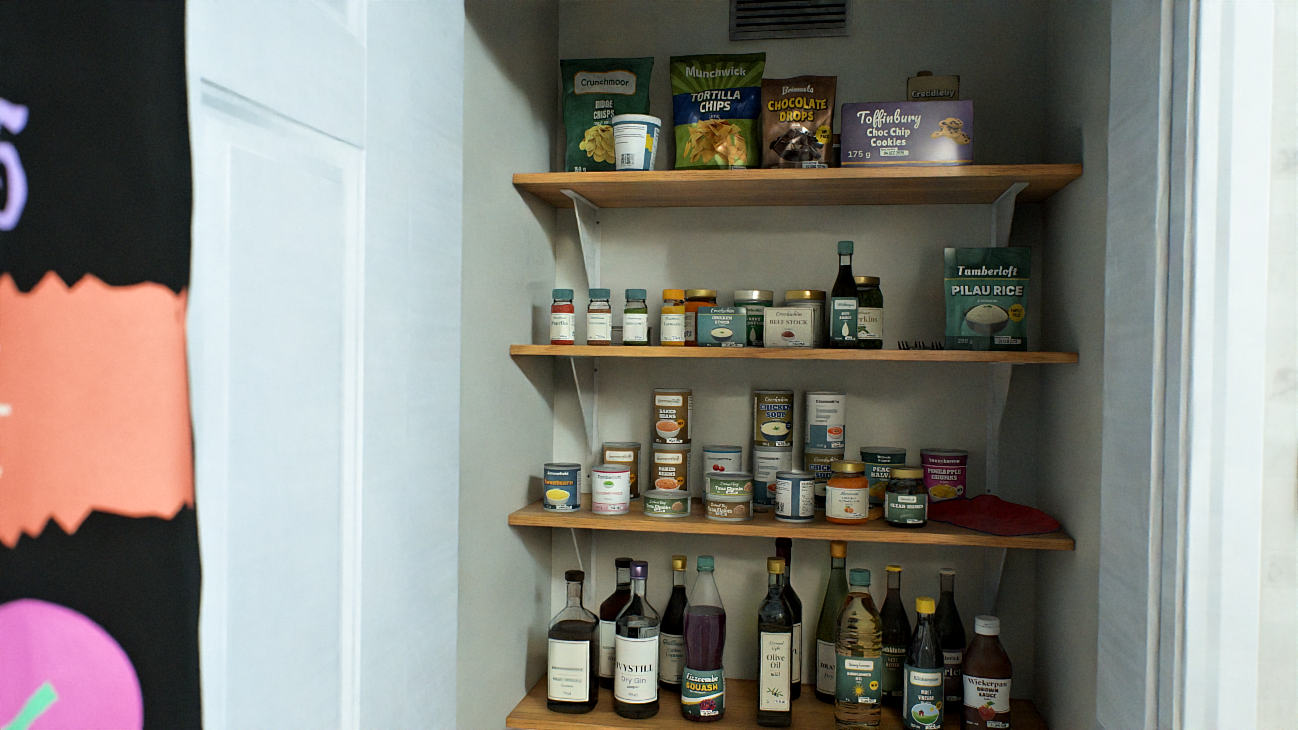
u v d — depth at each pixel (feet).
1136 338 3.344
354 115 2.917
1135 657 3.295
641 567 5.753
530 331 6.087
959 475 5.875
